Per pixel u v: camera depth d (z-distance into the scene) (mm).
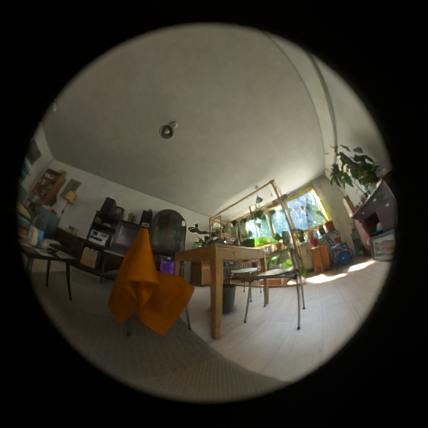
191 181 2394
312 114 596
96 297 388
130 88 463
